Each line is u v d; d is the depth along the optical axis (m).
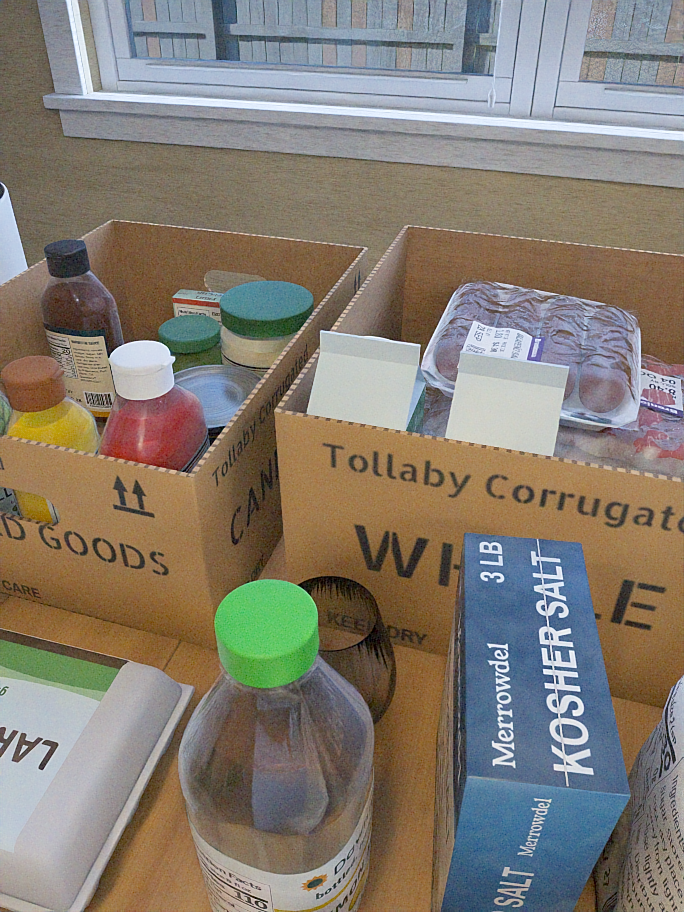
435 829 0.423
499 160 1.328
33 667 0.459
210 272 1.665
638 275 0.698
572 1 1.216
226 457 0.504
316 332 0.653
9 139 1.621
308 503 0.502
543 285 0.731
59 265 0.689
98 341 0.728
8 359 0.717
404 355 0.458
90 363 0.742
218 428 0.587
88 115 1.516
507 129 1.271
